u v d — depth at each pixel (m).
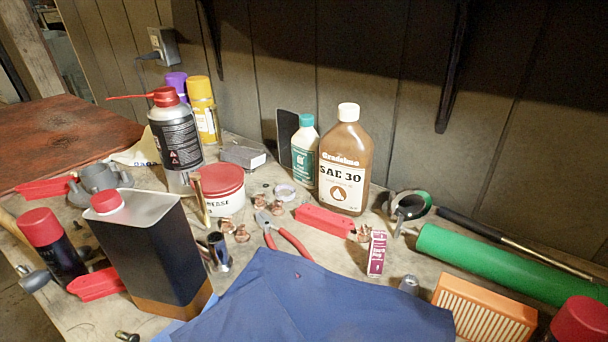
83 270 0.526
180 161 0.682
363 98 0.682
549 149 0.519
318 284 0.520
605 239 0.530
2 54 2.206
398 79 0.617
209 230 0.637
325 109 0.758
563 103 0.480
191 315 0.456
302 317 0.472
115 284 0.506
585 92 0.459
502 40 0.489
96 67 1.430
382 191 0.740
